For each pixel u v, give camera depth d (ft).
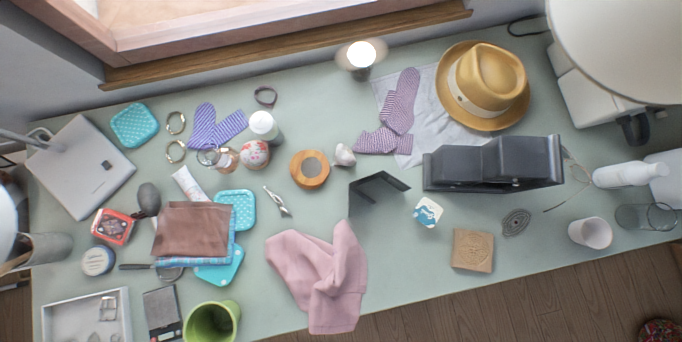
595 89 2.584
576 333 5.319
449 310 5.386
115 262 2.701
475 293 5.437
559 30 1.122
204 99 2.975
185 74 2.768
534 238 2.738
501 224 2.760
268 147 2.845
